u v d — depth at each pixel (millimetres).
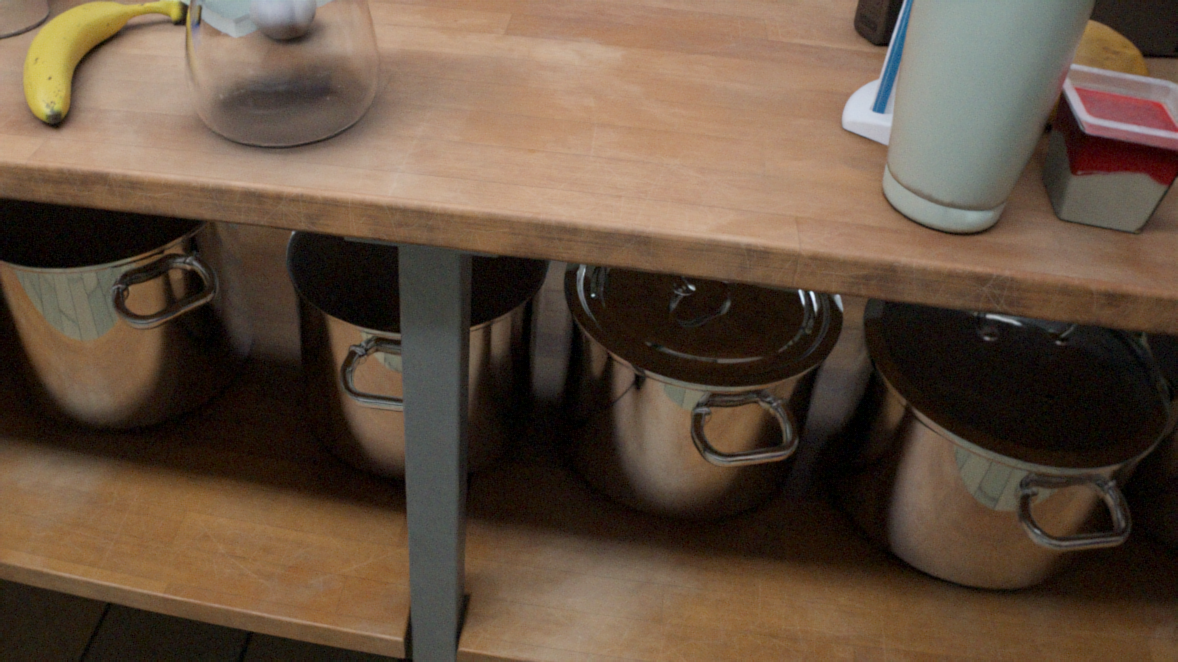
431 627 849
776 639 847
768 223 550
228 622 874
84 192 591
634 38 743
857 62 725
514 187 573
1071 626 851
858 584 893
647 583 895
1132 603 870
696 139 623
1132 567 903
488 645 841
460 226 561
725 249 541
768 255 539
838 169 600
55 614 1307
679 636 850
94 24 698
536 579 897
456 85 673
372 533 934
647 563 913
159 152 597
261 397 1074
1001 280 522
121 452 1004
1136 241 548
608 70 697
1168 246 545
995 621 858
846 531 943
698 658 833
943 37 487
